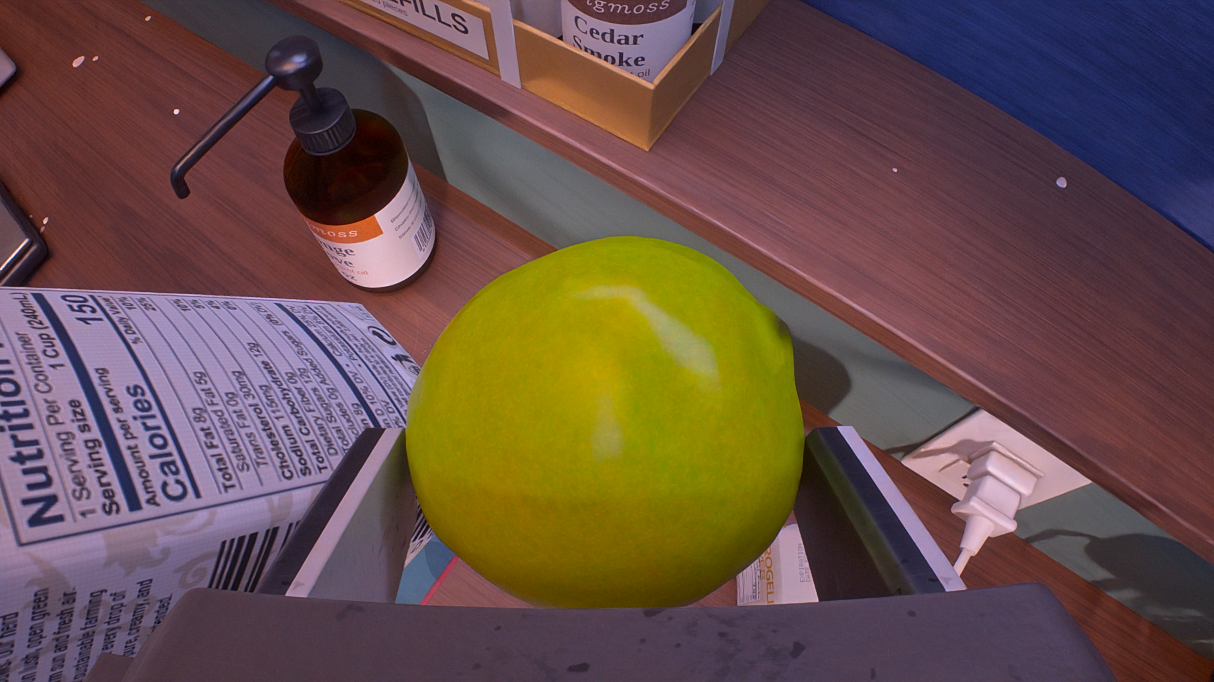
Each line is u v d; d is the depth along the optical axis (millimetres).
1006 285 320
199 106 544
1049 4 299
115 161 524
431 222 469
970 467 358
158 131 535
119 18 593
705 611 68
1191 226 336
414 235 442
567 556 105
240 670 58
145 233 497
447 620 66
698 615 67
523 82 353
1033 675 57
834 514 112
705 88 360
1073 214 337
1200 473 284
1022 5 309
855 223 330
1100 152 344
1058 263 325
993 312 314
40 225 500
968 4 329
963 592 68
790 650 63
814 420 449
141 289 478
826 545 116
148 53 571
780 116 354
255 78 555
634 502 100
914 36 367
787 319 384
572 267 112
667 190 335
